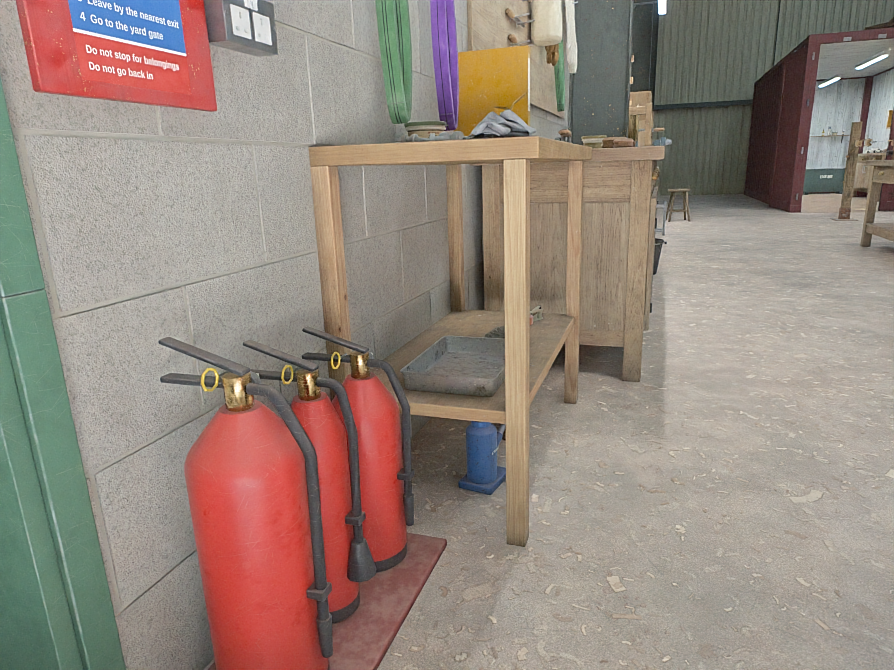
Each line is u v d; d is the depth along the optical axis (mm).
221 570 873
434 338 1942
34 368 746
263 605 890
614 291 2389
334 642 1119
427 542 1410
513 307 1269
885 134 12736
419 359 1586
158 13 895
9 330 717
